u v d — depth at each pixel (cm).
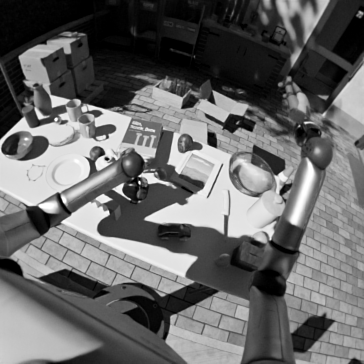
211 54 258.7
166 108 228.5
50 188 79.7
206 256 75.9
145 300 128.1
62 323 11.2
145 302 127.5
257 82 267.7
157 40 264.4
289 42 233.4
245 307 138.0
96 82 220.2
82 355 10.3
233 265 74.8
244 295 70.6
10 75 184.7
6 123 189.2
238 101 262.1
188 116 226.5
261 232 76.9
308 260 162.7
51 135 93.1
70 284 129.4
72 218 75.3
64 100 107.1
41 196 77.4
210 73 287.9
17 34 172.7
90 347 10.6
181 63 295.3
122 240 74.4
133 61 279.5
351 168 243.0
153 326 121.0
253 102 268.7
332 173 226.8
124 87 239.9
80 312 14.0
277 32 206.4
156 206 82.7
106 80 244.2
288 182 202.8
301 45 228.6
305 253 165.6
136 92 237.2
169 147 98.6
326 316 139.6
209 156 97.3
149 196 84.4
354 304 146.8
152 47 316.3
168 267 72.2
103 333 12.1
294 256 40.1
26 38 187.5
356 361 120.7
